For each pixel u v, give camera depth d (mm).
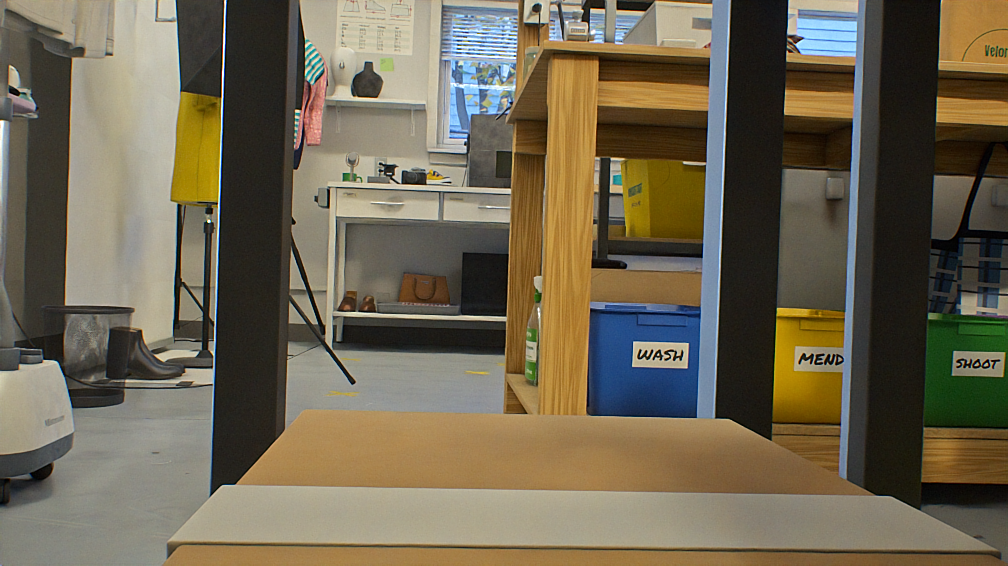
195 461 2070
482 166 4897
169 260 4484
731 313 607
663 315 1835
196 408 2803
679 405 1852
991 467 1879
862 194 632
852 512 281
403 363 4303
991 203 2886
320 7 5275
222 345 582
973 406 1899
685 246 2794
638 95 1812
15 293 3634
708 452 373
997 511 1870
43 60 3816
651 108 1816
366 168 5309
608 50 1747
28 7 1611
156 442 2267
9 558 1371
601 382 1839
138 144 3963
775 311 609
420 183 4833
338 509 264
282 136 583
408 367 4141
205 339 3919
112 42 2019
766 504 287
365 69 5209
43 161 3850
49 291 3954
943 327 1881
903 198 615
